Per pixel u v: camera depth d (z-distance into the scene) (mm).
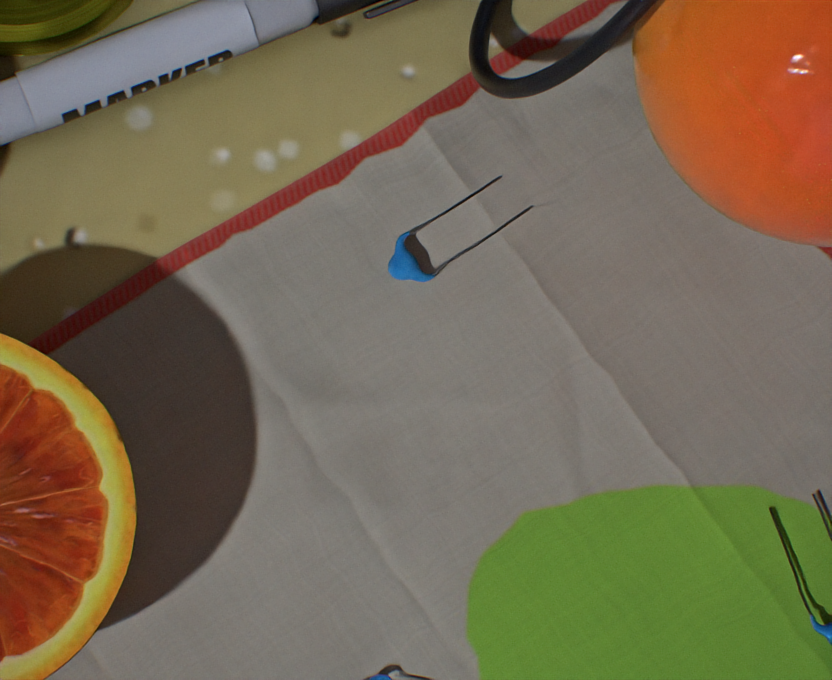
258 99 496
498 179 490
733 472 472
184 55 487
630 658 459
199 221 487
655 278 486
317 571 462
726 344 481
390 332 479
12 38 491
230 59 499
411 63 501
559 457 472
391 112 497
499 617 460
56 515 429
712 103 435
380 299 482
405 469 470
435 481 469
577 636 460
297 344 477
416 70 500
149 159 491
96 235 485
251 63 499
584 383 477
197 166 491
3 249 483
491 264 485
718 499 470
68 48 499
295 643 457
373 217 488
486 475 470
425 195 490
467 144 494
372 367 477
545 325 481
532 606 461
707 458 473
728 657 460
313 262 484
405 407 474
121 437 435
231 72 498
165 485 466
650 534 467
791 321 484
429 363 477
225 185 489
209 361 475
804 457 474
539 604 462
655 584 464
